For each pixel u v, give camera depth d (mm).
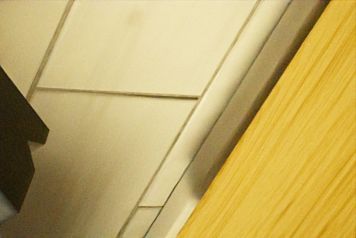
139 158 609
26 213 611
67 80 536
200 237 462
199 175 610
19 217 611
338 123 384
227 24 547
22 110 77
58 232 637
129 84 555
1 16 487
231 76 581
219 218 450
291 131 409
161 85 565
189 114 595
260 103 567
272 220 416
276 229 413
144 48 538
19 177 71
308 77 401
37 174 586
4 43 500
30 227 623
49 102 544
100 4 503
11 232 620
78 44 519
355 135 375
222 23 545
